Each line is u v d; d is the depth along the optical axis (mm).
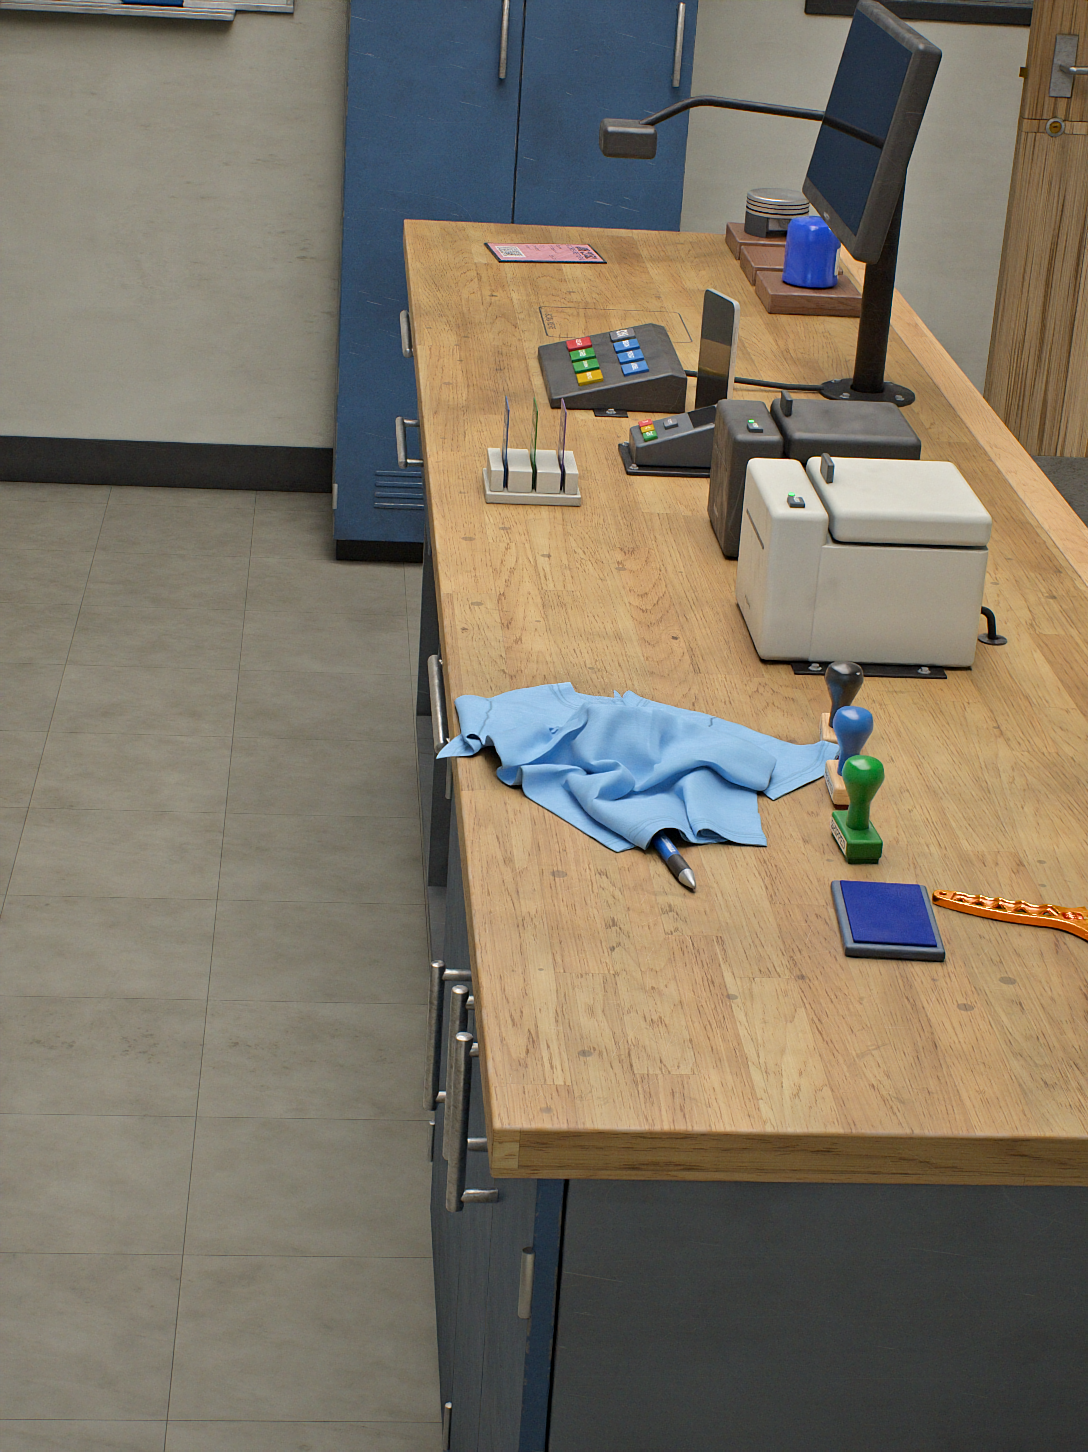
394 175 4992
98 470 5679
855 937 1908
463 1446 2350
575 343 3337
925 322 5684
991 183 5578
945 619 2422
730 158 5520
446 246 3930
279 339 5602
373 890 3986
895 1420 1796
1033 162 5371
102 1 5295
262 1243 3117
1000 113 5522
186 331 5582
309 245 5530
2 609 4974
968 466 3050
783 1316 1757
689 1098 1709
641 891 1982
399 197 5008
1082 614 2608
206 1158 3278
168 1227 3135
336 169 5473
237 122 5423
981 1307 1765
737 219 5570
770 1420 1789
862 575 2399
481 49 4913
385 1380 2891
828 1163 1690
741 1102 1709
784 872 2028
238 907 3908
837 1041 1790
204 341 5593
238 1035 3562
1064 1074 1767
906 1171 1696
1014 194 5395
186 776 4327
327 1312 2999
